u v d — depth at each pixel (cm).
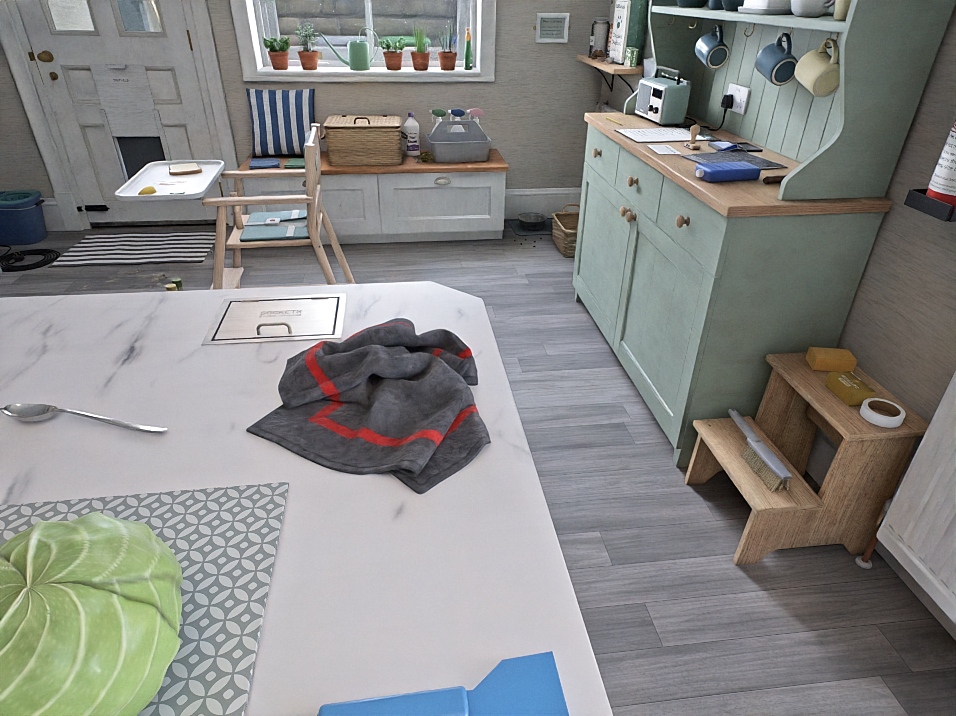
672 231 194.0
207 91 360.3
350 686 46.0
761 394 193.3
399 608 51.7
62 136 362.8
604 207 258.2
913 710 138.3
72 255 352.7
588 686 46.3
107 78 350.1
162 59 349.6
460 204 369.5
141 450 68.6
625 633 152.8
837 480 158.7
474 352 87.7
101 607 38.5
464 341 90.4
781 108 205.2
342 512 60.9
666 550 175.3
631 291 233.2
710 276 171.9
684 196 184.7
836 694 140.9
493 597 52.8
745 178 177.6
